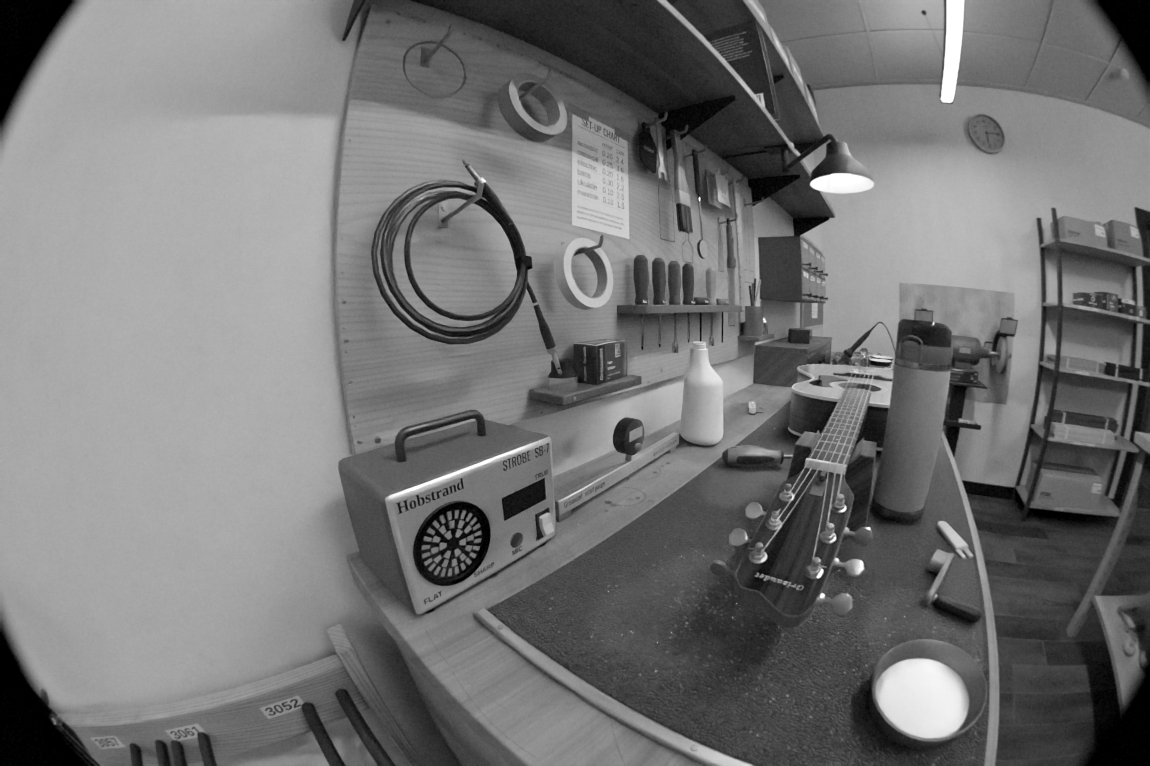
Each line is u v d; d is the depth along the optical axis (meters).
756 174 1.137
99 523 0.156
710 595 0.328
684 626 0.291
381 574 0.324
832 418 0.490
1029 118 1.002
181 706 0.158
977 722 0.096
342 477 0.335
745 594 0.245
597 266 0.595
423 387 0.444
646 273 0.686
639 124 0.694
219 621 0.255
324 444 0.371
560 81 0.534
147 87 0.136
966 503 0.388
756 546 0.263
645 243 0.743
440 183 0.386
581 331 0.634
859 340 1.237
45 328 0.106
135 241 0.185
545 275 0.566
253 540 0.303
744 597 0.247
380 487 0.287
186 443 0.250
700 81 0.606
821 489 0.322
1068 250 1.038
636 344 0.750
